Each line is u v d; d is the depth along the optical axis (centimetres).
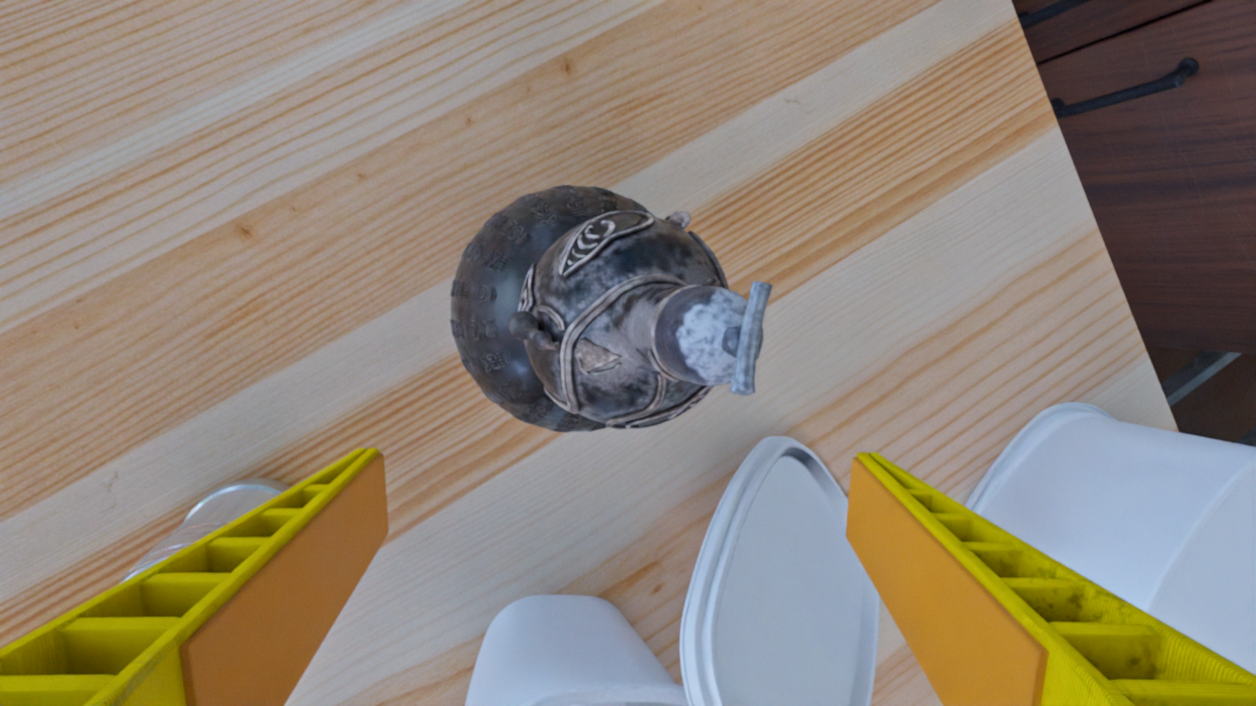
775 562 34.0
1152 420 48.0
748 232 39.3
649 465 38.9
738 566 31.7
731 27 38.1
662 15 37.0
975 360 43.9
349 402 34.5
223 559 9.6
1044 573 9.4
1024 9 70.1
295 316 33.6
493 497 36.7
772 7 38.6
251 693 8.8
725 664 28.4
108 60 30.9
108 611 8.2
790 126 39.4
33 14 30.1
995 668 8.5
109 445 32.0
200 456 33.0
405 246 34.6
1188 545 33.4
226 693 8.2
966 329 43.6
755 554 33.1
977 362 44.0
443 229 35.0
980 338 43.9
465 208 35.2
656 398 20.4
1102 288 46.0
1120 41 63.8
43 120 30.4
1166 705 6.8
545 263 21.5
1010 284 44.2
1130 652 7.8
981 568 9.1
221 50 31.9
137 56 31.1
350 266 34.0
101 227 31.3
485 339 27.6
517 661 30.9
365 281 34.3
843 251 40.9
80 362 31.5
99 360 31.7
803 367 40.9
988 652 8.6
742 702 28.3
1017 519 41.6
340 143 33.5
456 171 34.9
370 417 34.8
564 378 20.6
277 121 32.7
